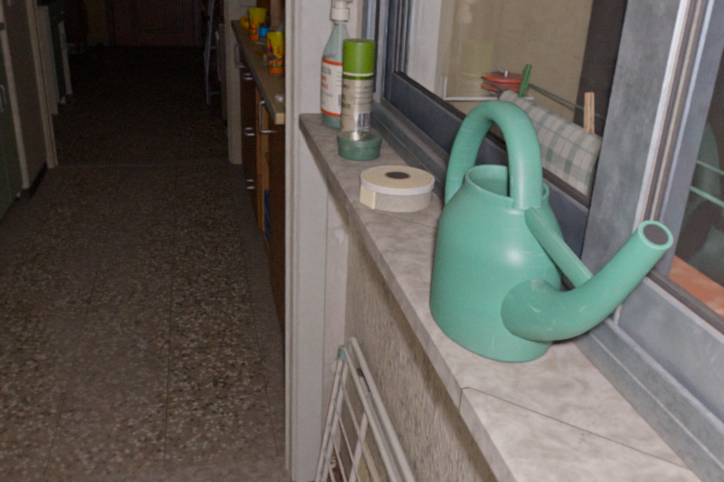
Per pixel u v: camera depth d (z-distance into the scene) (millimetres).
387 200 904
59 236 3244
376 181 911
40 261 2998
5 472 1852
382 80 1352
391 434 1230
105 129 4948
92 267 2969
